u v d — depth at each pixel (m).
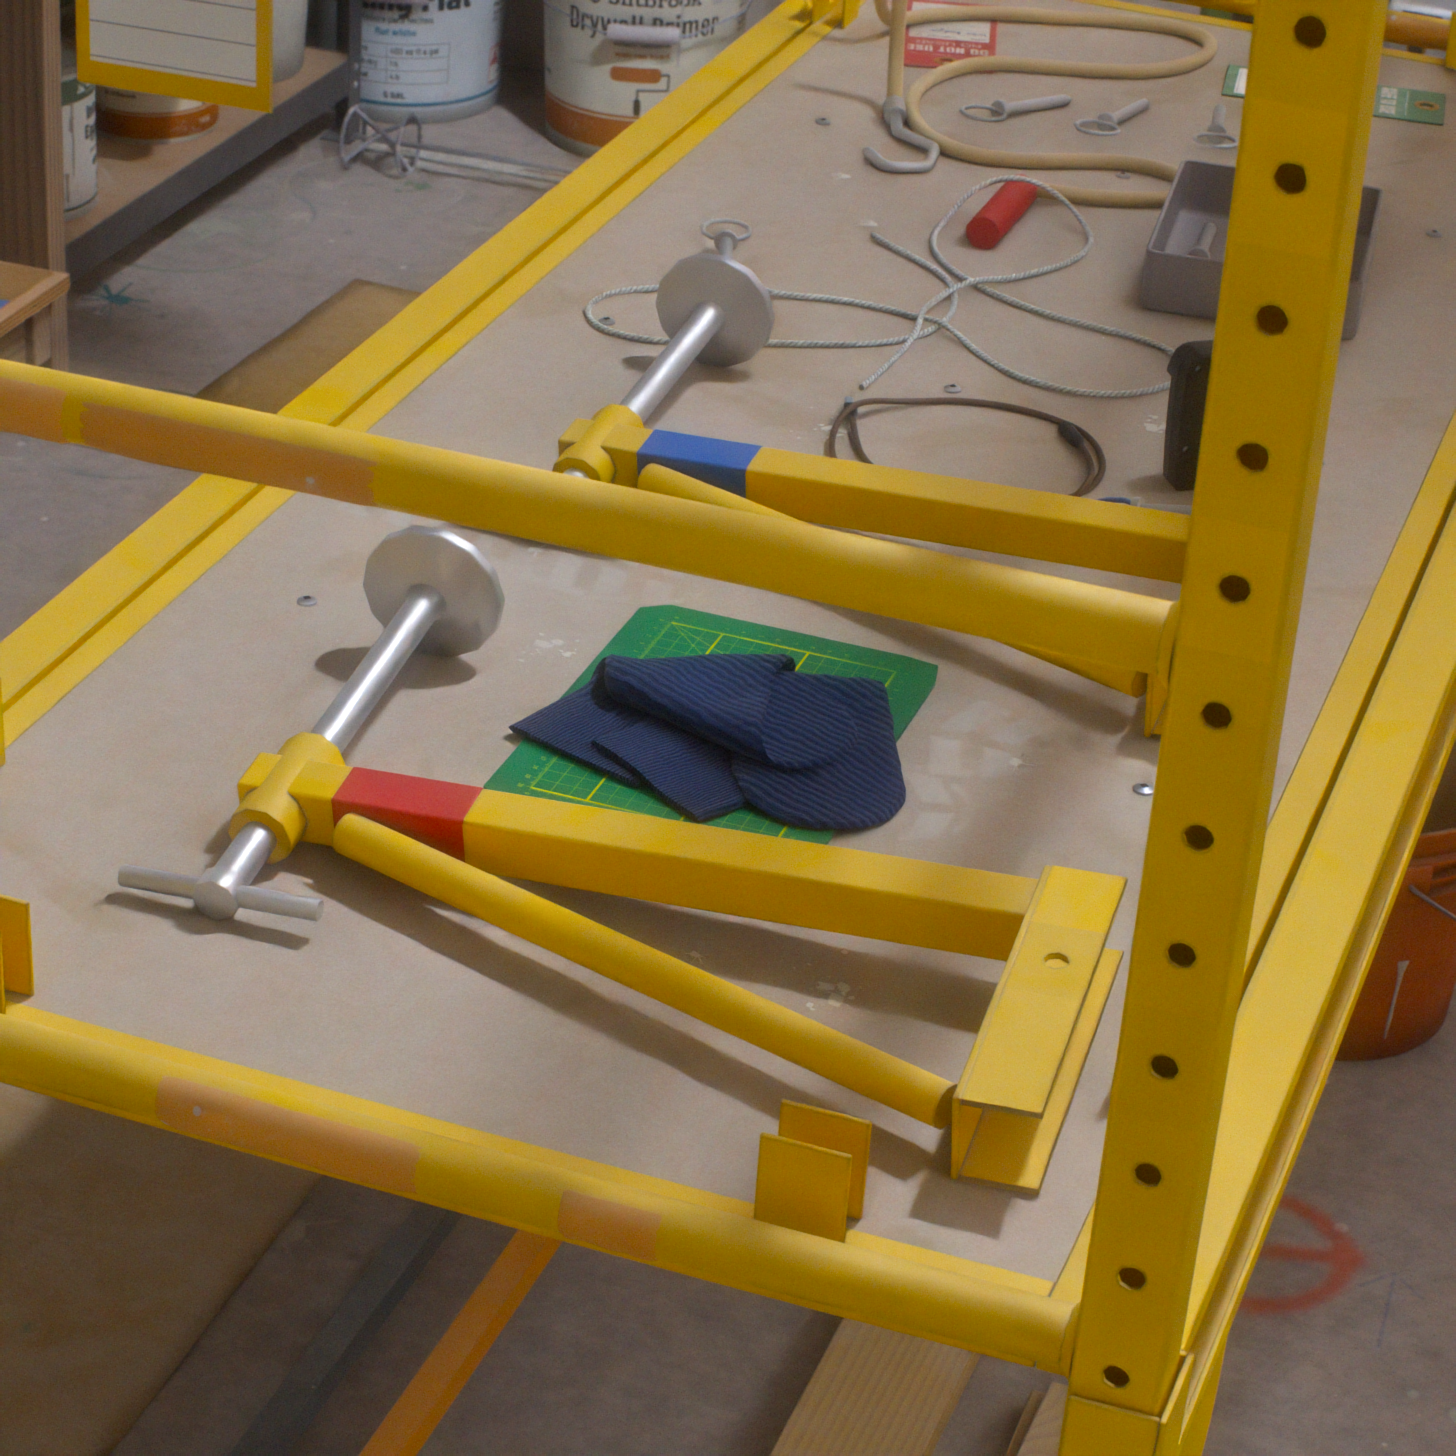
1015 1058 1.500
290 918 1.660
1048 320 2.359
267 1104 1.483
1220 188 2.532
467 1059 1.566
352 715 1.767
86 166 4.149
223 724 1.819
